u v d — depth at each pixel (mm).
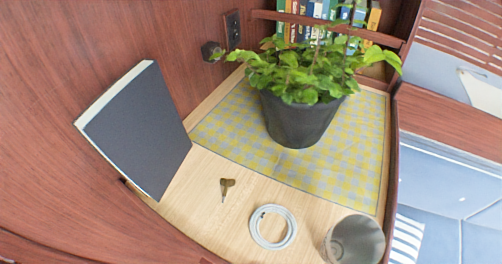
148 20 334
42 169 203
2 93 134
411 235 551
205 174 408
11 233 137
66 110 234
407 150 554
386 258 239
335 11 570
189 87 516
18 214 157
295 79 272
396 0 611
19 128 164
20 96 160
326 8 577
